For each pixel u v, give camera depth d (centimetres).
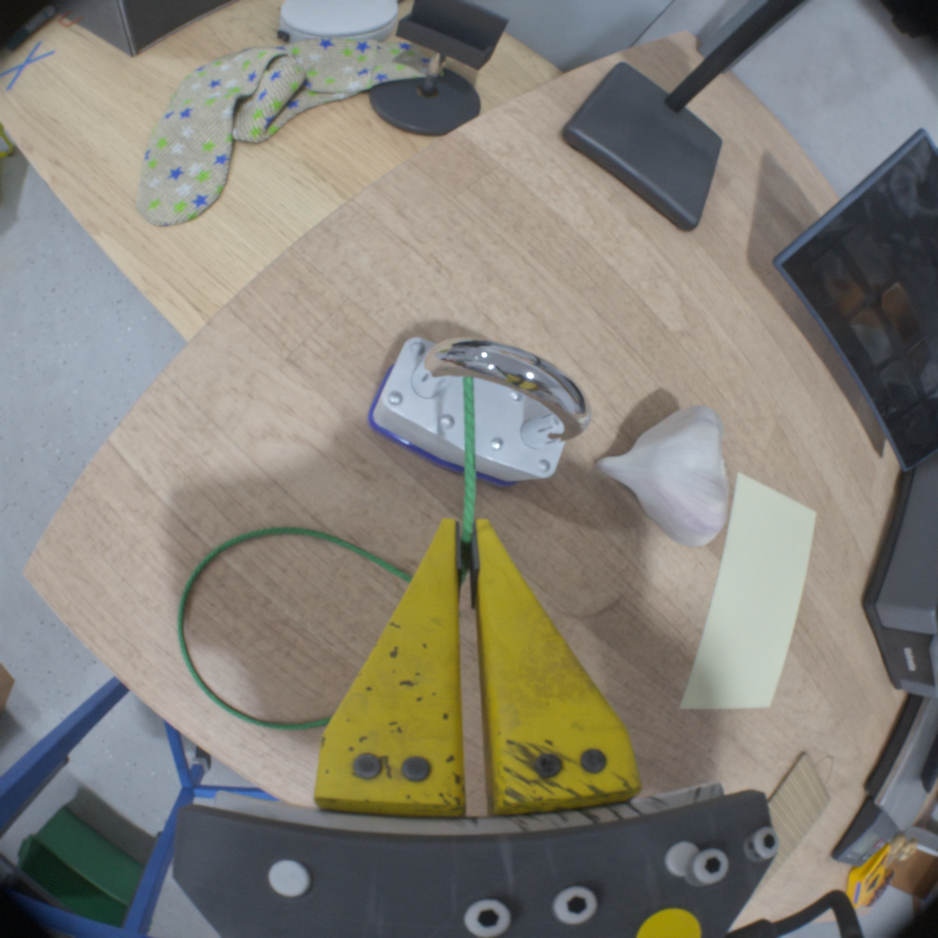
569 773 6.3
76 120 26.5
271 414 18.9
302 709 18.3
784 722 27.7
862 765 33.2
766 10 14.1
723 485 19.9
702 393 26.0
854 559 31.2
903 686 32.1
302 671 18.5
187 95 29.9
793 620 28.0
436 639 8.8
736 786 26.0
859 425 32.6
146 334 93.9
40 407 83.3
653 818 5.1
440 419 16.2
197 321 31.3
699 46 32.5
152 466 17.2
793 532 28.2
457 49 29.4
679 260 26.5
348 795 5.7
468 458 11.0
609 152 23.6
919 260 19.6
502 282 22.6
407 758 6.4
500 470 18.4
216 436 18.2
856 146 31.1
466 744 20.4
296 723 18.2
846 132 30.7
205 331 18.2
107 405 90.1
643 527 24.0
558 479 22.7
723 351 27.0
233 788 76.0
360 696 7.4
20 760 25.7
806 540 28.7
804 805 28.6
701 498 19.1
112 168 28.5
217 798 5.8
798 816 28.4
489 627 9.2
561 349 23.3
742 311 28.0
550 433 14.9
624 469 22.0
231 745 17.1
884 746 35.3
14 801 20.2
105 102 27.6
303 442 19.3
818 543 29.3
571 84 25.6
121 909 65.0
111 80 27.5
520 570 21.8
